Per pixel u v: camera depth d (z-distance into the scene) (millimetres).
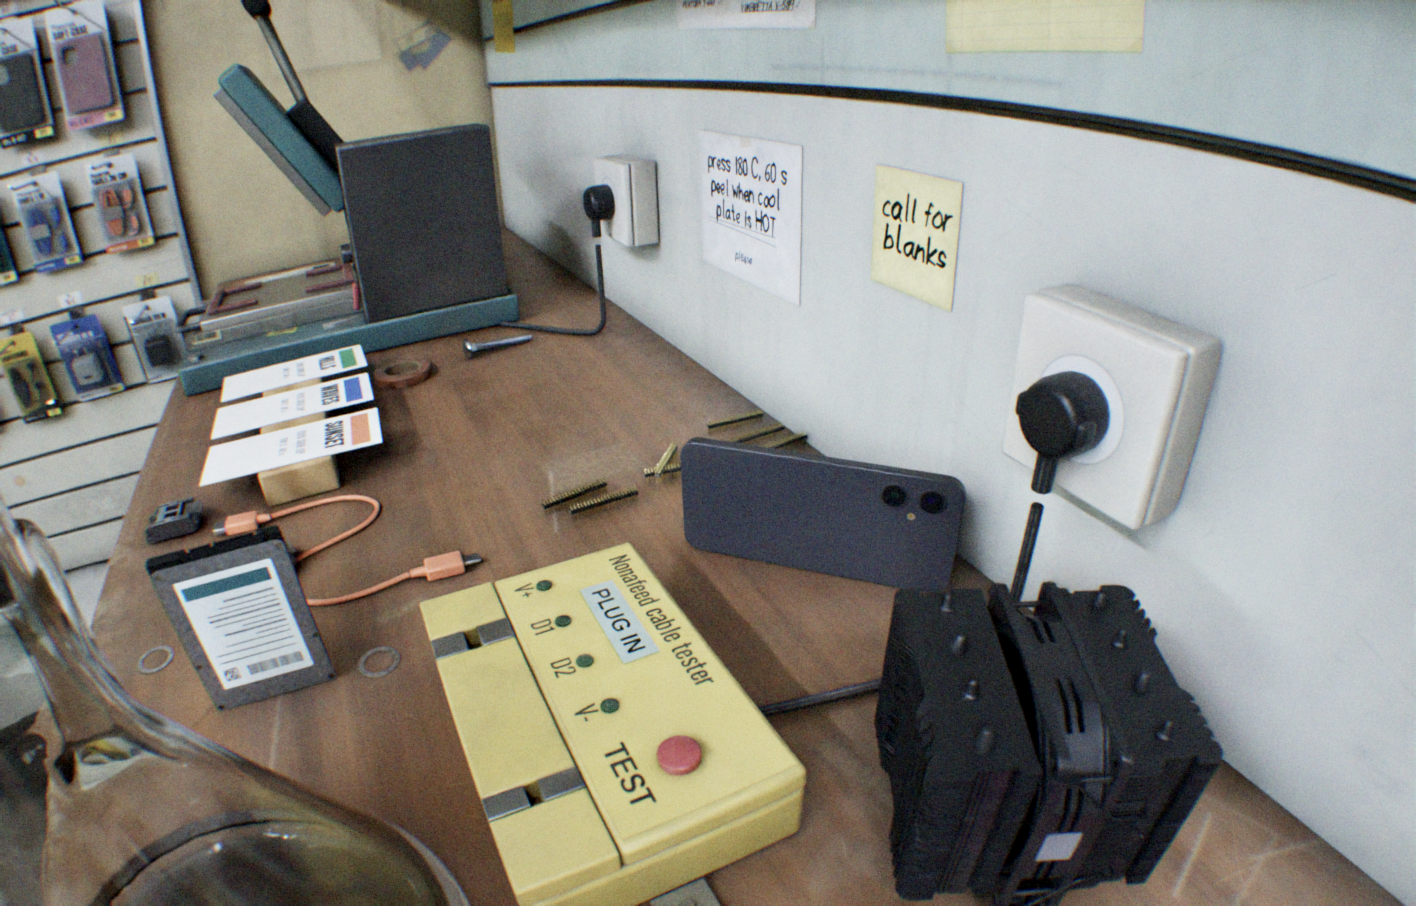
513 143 1216
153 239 1080
